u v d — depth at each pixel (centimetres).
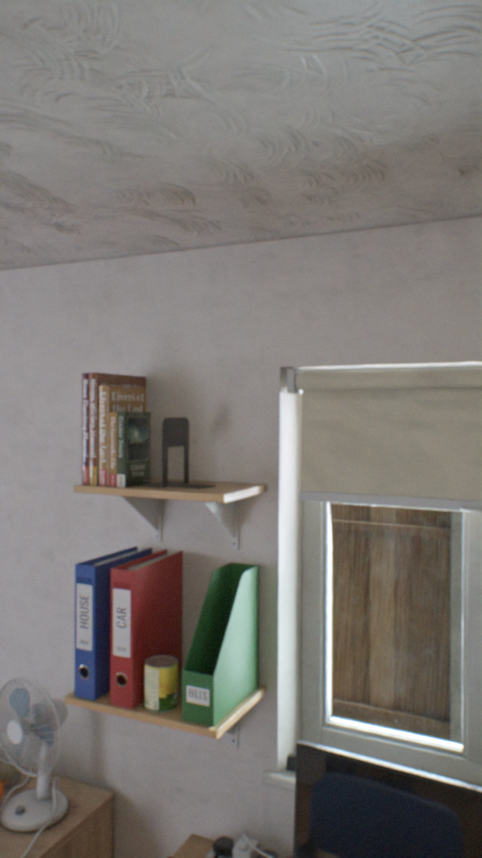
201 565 177.1
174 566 174.1
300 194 131.4
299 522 180.3
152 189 129.1
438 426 156.0
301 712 183.3
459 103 93.2
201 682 148.4
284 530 170.7
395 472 160.3
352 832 138.9
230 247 172.0
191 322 177.2
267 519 168.8
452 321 149.1
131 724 187.3
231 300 172.1
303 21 73.9
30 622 202.2
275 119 98.2
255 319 169.3
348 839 139.2
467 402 153.5
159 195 132.7
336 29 75.3
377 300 156.1
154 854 184.6
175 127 100.7
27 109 95.6
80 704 160.8
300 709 182.6
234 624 155.8
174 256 179.0
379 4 70.7
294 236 163.0
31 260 190.6
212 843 174.9
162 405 181.4
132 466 162.3
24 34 76.5
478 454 152.3
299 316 164.3
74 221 150.9
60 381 196.0
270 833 169.9
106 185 127.1
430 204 137.7
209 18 73.4
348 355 159.2
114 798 187.0
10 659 205.8
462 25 74.7
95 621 160.1
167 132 102.3
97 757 192.4
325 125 100.0
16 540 204.1
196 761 178.6
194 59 81.8
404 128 101.1
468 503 152.6
